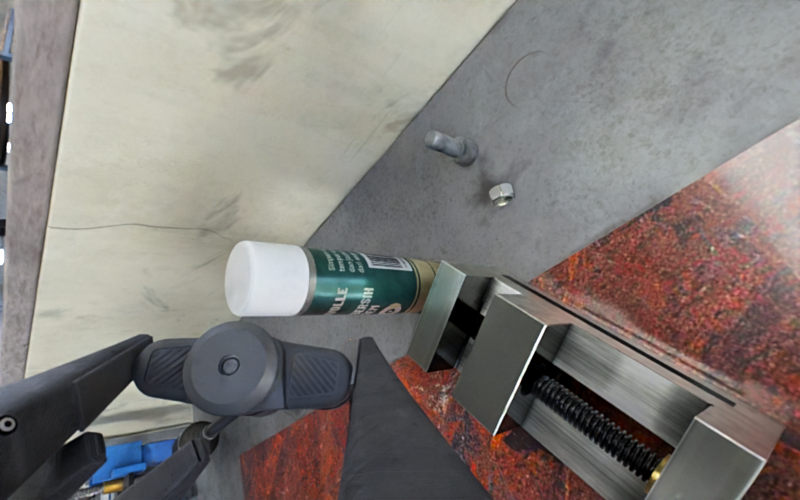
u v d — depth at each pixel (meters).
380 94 0.520
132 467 1.182
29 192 0.489
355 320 0.619
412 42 0.469
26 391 0.092
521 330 0.307
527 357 0.302
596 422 0.275
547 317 0.312
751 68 0.294
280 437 0.752
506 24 0.459
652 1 0.347
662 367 0.291
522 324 0.307
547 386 0.303
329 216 0.720
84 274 0.654
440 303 0.370
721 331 0.291
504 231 0.436
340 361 0.124
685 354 0.305
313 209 0.688
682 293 0.310
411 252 0.541
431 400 0.487
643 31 0.350
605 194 0.362
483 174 0.464
